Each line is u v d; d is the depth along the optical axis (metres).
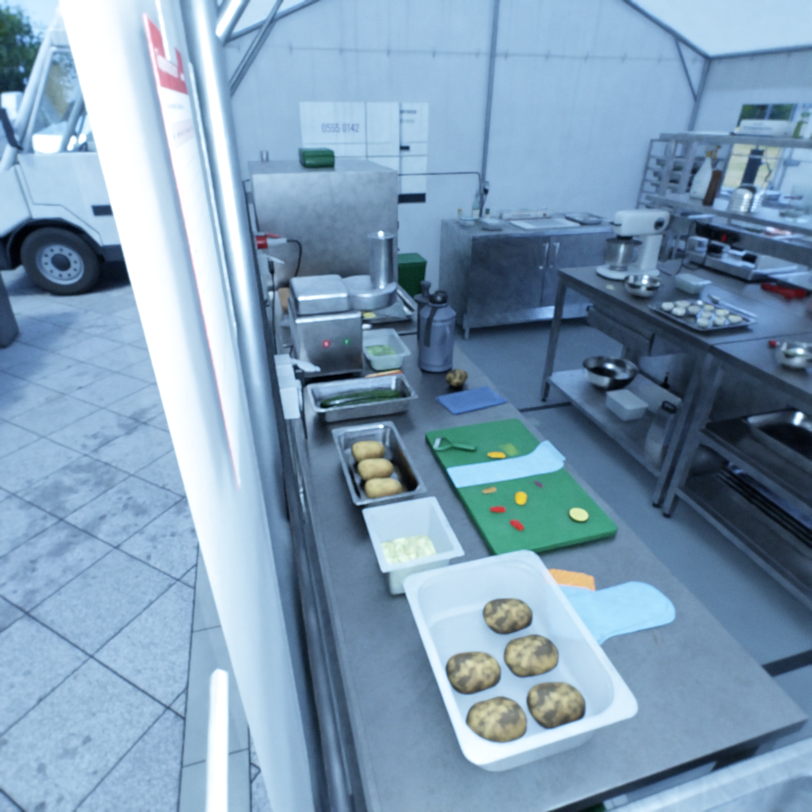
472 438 1.464
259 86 3.745
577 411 3.405
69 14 0.176
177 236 0.349
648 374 3.411
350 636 0.936
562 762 0.756
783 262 2.852
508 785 0.730
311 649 0.518
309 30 3.665
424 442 1.481
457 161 4.384
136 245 0.231
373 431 1.443
